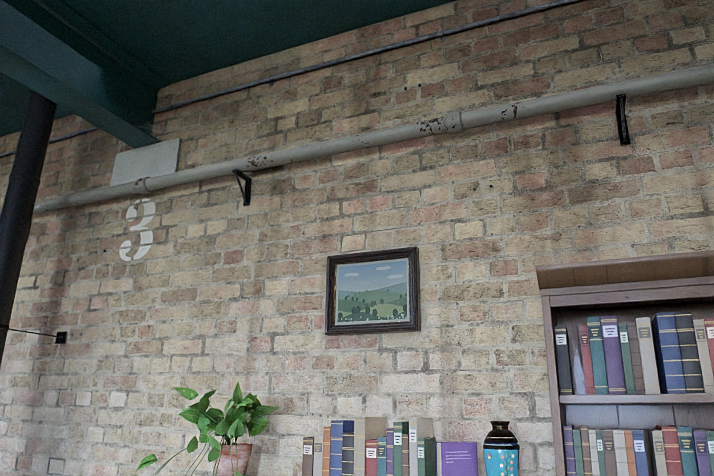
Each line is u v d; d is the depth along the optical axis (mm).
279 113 2373
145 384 2235
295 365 1972
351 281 1958
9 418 2529
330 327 1926
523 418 1601
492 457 1447
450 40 2113
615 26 1844
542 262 1713
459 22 2119
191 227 2392
